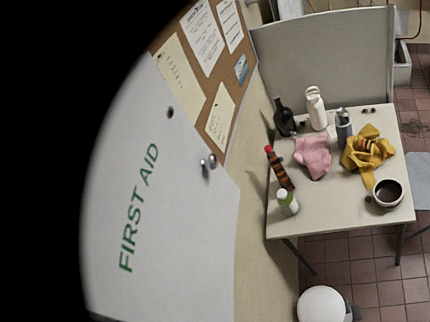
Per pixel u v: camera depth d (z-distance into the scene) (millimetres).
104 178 184
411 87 2415
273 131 1325
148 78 231
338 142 1223
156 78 252
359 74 1199
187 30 412
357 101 1372
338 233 1907
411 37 2418
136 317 234
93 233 167
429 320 1733
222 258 518
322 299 1376
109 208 198
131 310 226
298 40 941
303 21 851
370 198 1151
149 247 285
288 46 959
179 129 352
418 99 2358
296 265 1639
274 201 1157
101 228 183
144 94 234
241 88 857
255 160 1086
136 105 222
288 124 1195
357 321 1719
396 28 2288
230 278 544
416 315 1742
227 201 558
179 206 370
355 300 1762
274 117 1149
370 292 1782
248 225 996
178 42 396
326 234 1902
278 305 1233
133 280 241
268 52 958
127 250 234
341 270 1823
